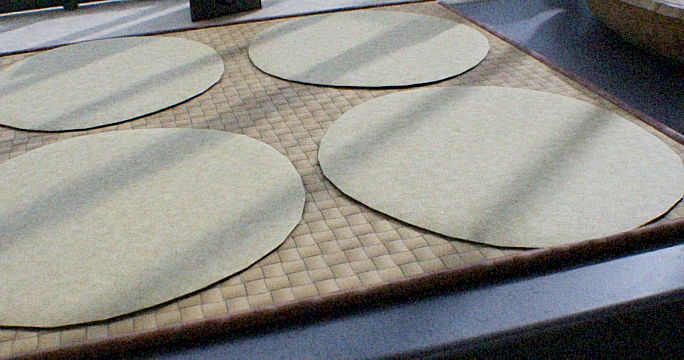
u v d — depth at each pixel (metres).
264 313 0.216
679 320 0.225
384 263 0.237
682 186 0.267
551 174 0.281
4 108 0.379
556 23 0.480
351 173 0.290
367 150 0.308
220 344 0.212
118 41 0.475
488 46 0.426
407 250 0.243
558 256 0.236
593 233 0.243
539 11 0.508
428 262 0.236
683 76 0.383
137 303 0.222
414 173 0.287
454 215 0.258
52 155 0.322
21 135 0.349
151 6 0.579
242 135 0.332
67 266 0.241
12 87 0.409
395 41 0.442
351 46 0.439
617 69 0.397
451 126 0.325
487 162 0.292
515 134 0.315
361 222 0.261
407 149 0.306
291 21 0.492
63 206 0.279
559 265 0.237
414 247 0.245
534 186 0.273
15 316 0.219
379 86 0.380
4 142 0.343
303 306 0.219
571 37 0.452
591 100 0.349
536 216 0.254
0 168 0.314
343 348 0.208
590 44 0.438
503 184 0.276
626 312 0.217
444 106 0.347
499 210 0.259
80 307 0.221
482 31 0.457
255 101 0.370
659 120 0.334
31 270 0.241
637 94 0.364
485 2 0.535
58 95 0.391
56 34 0.523
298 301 0.220
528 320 0.214
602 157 0.292
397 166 0.293
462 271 0.229
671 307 0.221
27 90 0.402
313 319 0.220
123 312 0.219
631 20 0.391
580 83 0.368
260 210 0.269
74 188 0.292
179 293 0.226
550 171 0.283
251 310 0.217
